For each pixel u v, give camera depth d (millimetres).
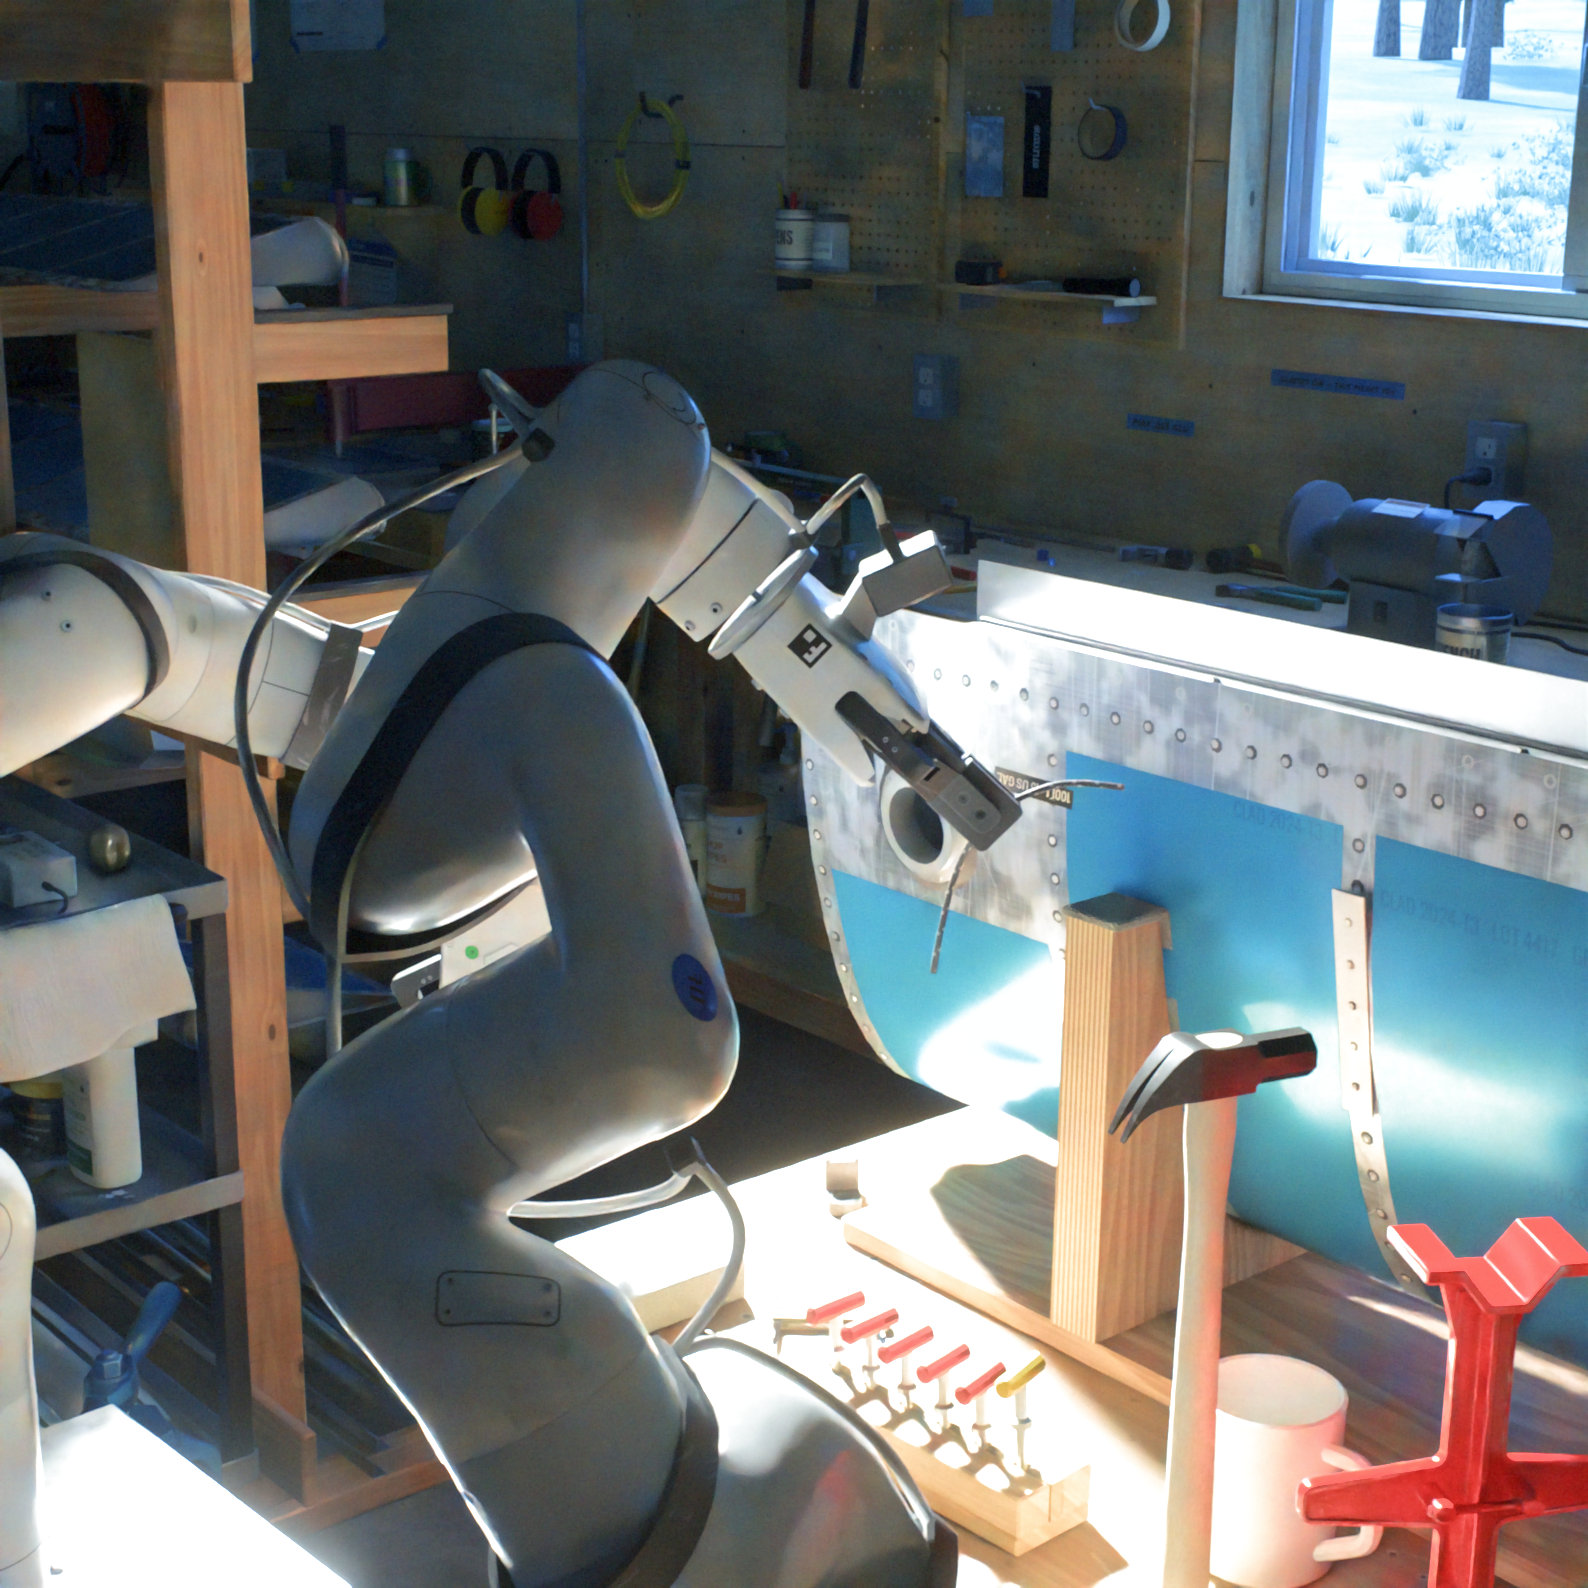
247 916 2746
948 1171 1862
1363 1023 1426
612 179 5274
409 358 2773
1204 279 4108
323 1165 906
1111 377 4298
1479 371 3738
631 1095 876
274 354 2667
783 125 4834
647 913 897
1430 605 3409
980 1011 1709
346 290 4928
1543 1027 1328
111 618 1317
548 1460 863
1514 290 3777
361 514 3066
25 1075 2356
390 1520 2979
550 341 5541
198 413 2584
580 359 5374
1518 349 3681
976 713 1614
